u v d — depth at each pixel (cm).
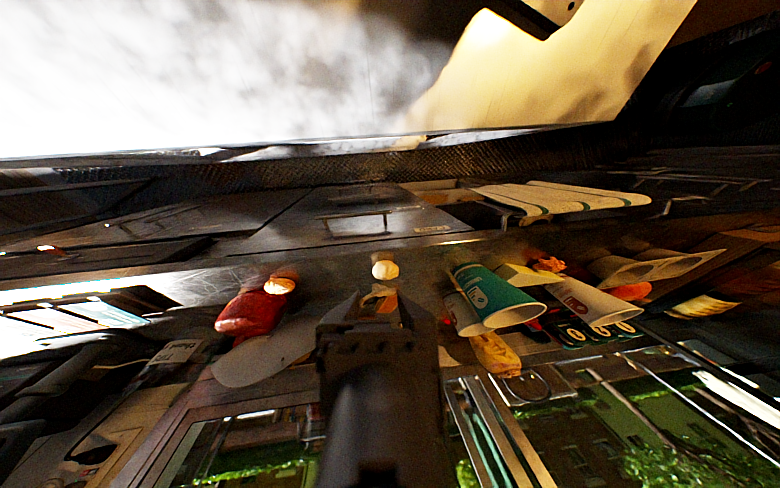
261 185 98.0
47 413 32.4
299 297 30.9
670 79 87.9
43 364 33.4
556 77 18.9
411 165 100.9
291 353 23.1
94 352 30.6
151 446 33.8
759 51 68.7
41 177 82.7
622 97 21.1
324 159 93.0
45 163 34.3
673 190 44.4
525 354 46.0
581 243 30.5
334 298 32.6
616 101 21.3
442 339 49.1
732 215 30.4
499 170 110.0
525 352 45.2
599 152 110.2
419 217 37.6
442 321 47.2
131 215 58.0
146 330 31.9
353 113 18.9
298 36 14.8
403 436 6.9
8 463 17.9
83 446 34.6
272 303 27.0
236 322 23.5
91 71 14.7
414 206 45.9
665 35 17.7
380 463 6.1
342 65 16.3
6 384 30.5
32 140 17.1
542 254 31.3
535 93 19.7
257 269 24.8
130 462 32.1
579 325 42.9
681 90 84.2
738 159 77.7
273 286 25.0
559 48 17.4
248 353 23.2
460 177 98.0
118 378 41.5
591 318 29.1
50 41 13.5
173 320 30.8
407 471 5.9
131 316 25.1
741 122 84.7
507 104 20.1
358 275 28.7
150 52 14.4
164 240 34.2
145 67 14.9
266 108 17.7
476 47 16.6
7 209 90.2
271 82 16.5
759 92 76.2
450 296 34.4
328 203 55.8
